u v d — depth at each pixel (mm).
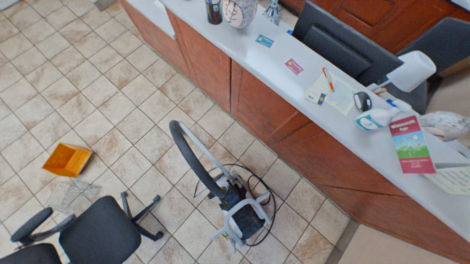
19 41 1912
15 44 1899
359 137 626
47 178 1525
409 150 572
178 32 1033
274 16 980
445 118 694
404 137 587
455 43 1154
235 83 1019
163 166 1598
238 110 1401
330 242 1479
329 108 654
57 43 1926
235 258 1414
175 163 1610
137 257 1387
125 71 1862
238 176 1548
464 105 1409
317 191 1593
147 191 1531
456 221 558
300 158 1240
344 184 1030
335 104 659
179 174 1583
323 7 1840
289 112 847
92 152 1605
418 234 875
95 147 1620
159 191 1535
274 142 1359
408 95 1390
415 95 1384
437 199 575
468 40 1112
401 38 1583
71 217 1078
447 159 616
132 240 1002
